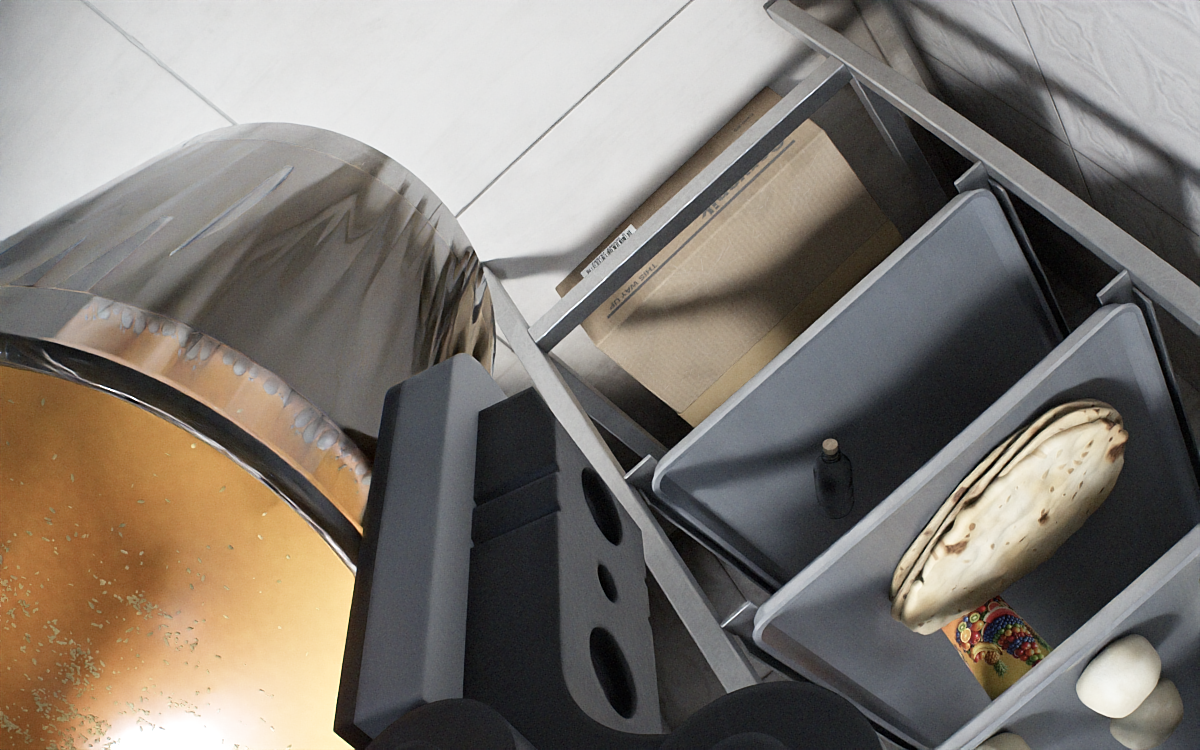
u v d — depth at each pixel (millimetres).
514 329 1231
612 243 1367
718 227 1276
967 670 1186
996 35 1121
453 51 1144
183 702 100
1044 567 1113
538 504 78
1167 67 850
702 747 51
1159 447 1067
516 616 71
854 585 965
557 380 1157
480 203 1274
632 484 1059
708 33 1259
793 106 1155
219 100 1067
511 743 56
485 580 75
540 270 1369
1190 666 944
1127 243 869
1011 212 1023
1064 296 1613
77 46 972
